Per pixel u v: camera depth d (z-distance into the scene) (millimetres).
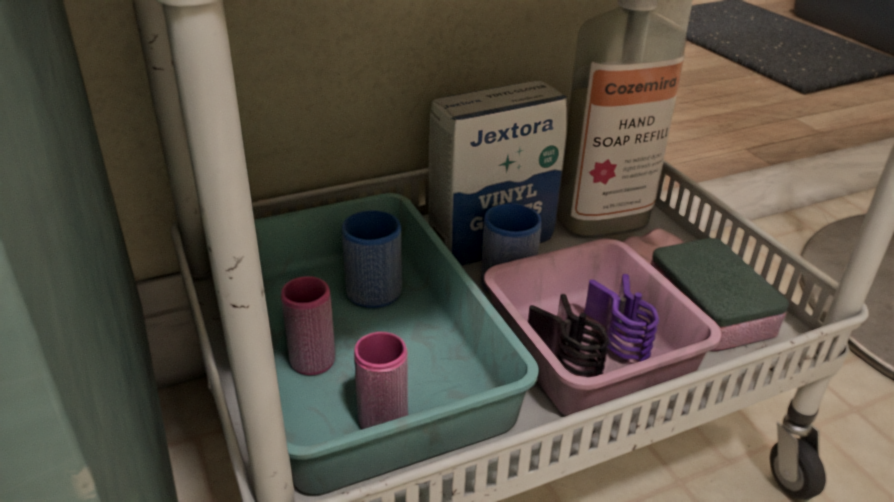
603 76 582
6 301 131
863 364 739
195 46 240
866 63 1412
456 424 448
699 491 610
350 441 409
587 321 513
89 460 164
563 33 683
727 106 1255
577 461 457
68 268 206
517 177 606
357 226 578
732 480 620
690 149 1119
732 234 630
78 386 174
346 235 548
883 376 725
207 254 603
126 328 379
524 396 467
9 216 138
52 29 340
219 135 259
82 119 412
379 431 415
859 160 1094
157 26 493
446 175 585
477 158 577
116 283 384
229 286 294
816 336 495
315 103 620
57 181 227
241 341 310
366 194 688
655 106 608
